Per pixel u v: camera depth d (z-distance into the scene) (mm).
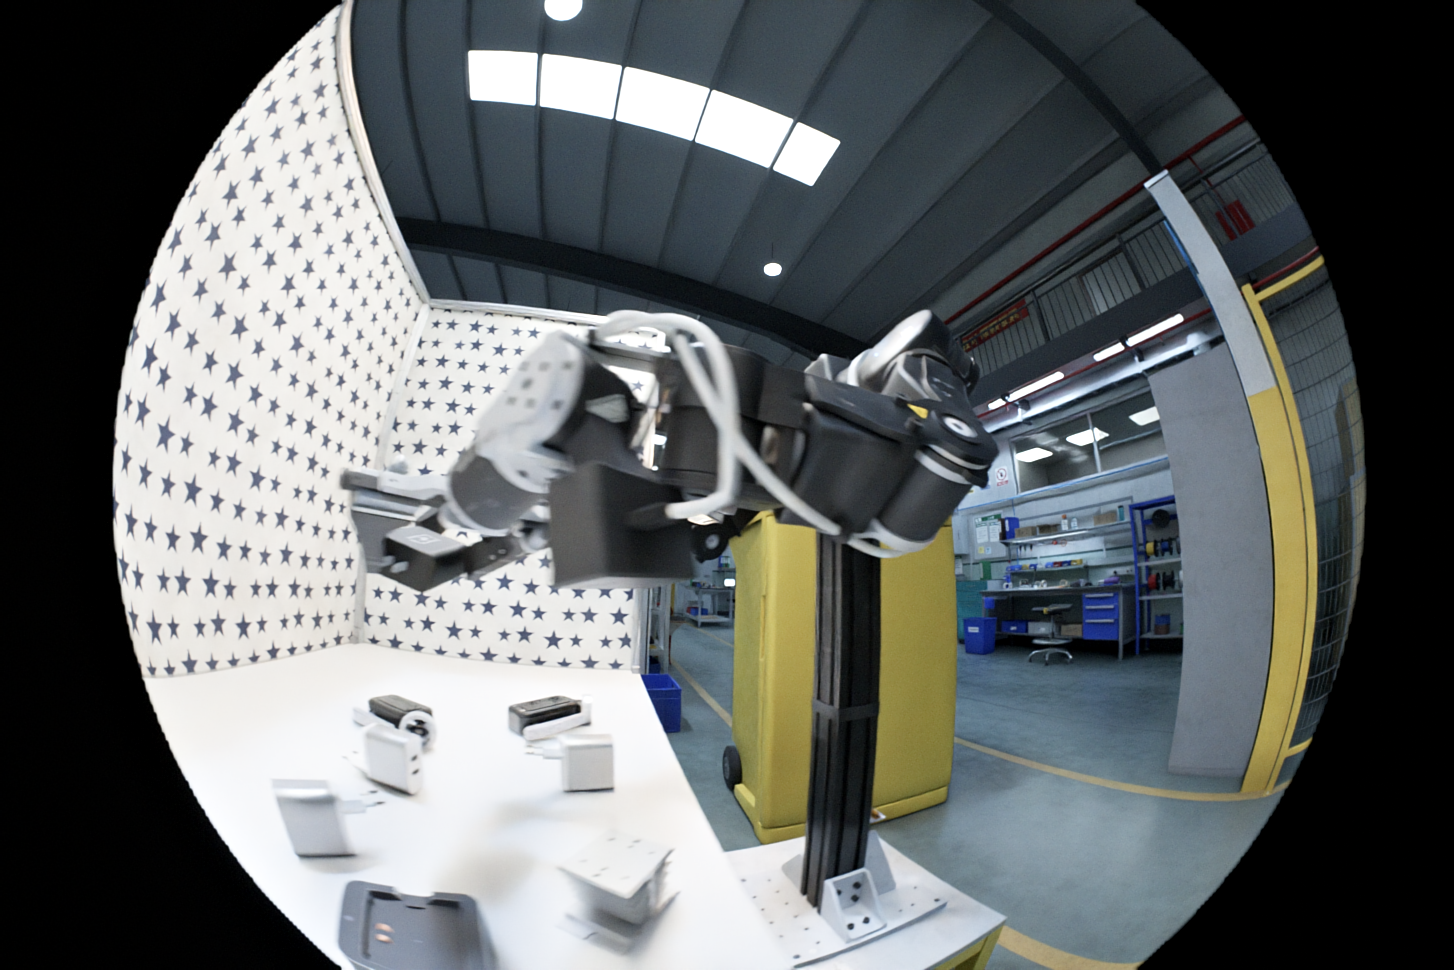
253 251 277
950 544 1552
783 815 1127
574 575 146
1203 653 941
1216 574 960
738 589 1799
